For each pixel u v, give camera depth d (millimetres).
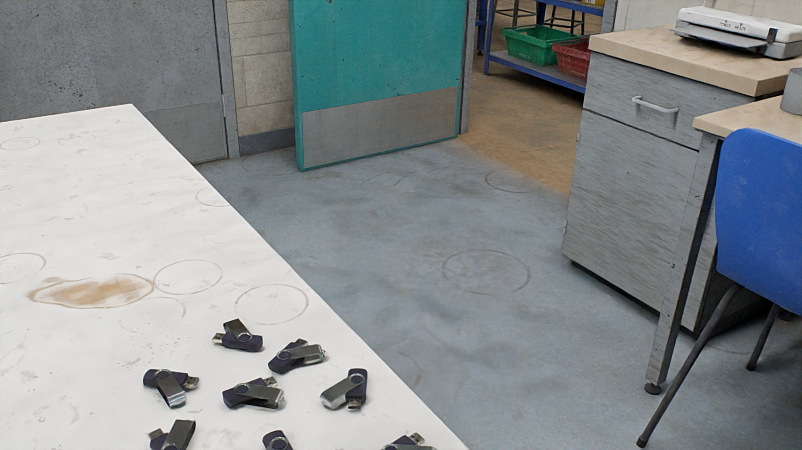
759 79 1606
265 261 899
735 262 1380
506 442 1632
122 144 1245
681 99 1793
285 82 3114
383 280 2247
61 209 1013
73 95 2647
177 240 941
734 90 1653
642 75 1875
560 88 4252
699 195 1534
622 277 2110
